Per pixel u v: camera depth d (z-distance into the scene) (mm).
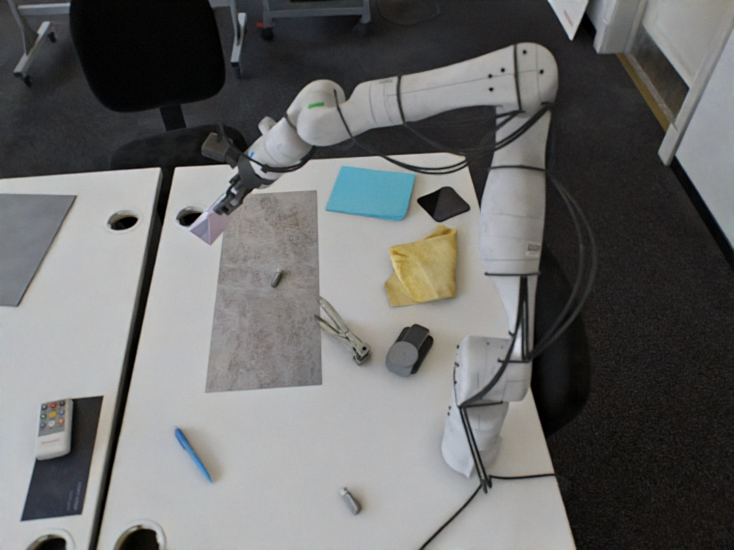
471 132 2931
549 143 2868
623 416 1939
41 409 1136
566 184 2675
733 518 1724
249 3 3848
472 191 1580
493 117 850
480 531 1020
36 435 1104
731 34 2273
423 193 1577
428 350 1247
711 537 1691
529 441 1124
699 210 2535
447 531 1020
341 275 1396
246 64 3365
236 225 1506
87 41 1867
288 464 1101
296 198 1568
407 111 893
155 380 1220
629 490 1782
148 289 1489
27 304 1341
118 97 2005
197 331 1298
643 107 3052
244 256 1437
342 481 1079
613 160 2780
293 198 1569
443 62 3353
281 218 1520
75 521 1030
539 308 1307
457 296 1352
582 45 3458
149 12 1889
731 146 2312
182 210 1549
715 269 2341
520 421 1151
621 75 3248
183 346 1273
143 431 1147
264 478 1084
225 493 1067
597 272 2338
